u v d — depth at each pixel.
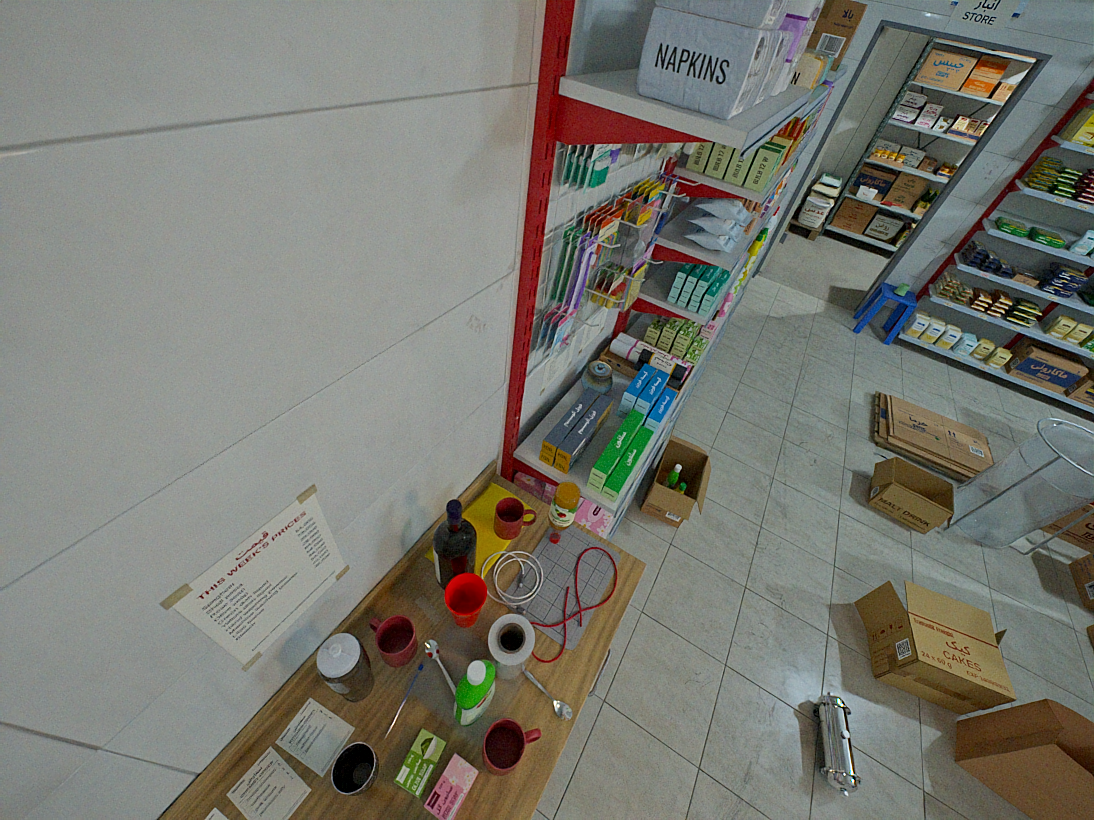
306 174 0.464
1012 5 2.916
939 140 5.262
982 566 2.484
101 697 0.535
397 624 1.010
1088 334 3.427
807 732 1.768
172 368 0.436
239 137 0.397
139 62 0.321
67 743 0.524
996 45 3.041
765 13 0.584
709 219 1.615
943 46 4.842
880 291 4.145
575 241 1.009
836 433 3.107
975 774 1.739
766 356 3.666
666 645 1.920
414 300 0.706
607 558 1.251
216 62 0.359
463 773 0.855
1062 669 2.124
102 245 0.349
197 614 0.606
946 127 4.992
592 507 1.561
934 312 4.078
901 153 5.258
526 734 0.871
